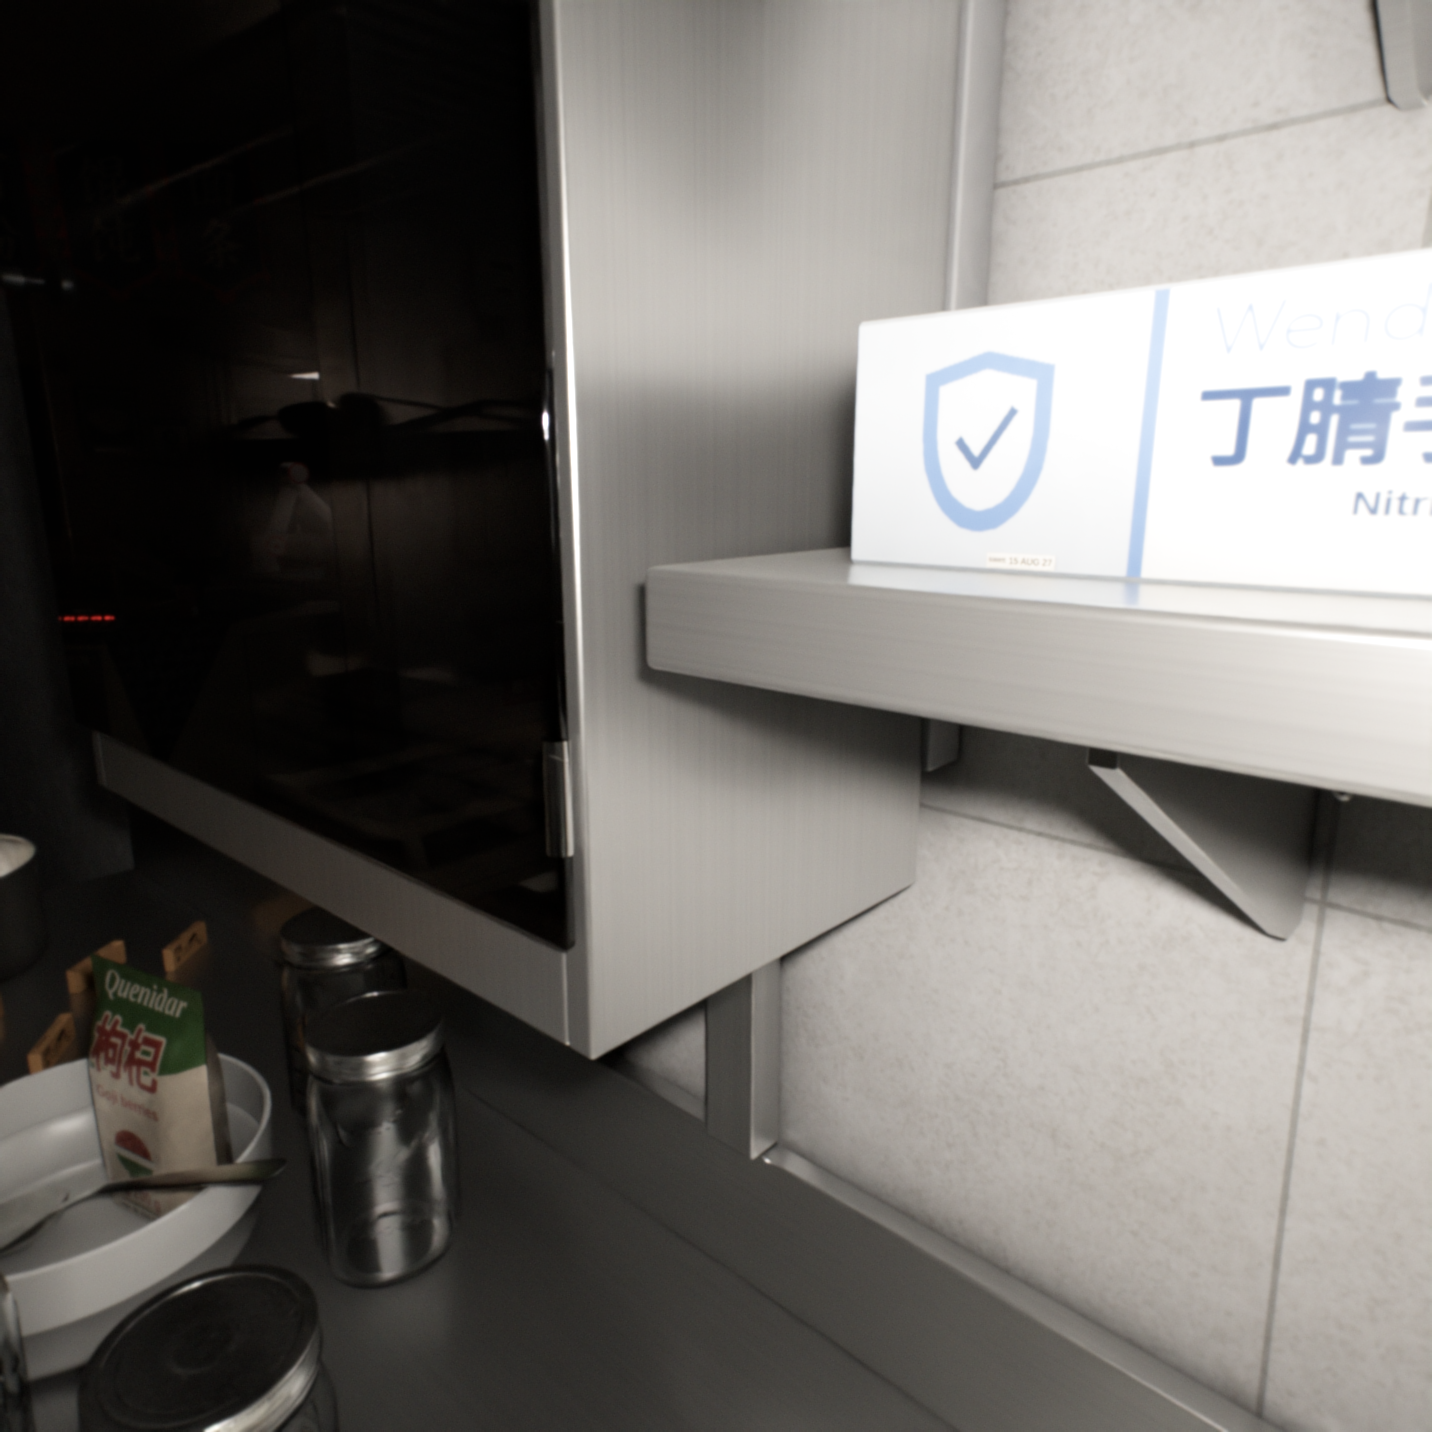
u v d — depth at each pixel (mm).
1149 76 421
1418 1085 418
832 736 448
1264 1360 480
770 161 363
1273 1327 475
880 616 240
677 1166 714
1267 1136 461
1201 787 302
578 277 310
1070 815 496
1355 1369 454
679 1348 637
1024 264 466
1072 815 495
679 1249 715
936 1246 582
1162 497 238
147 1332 443
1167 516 238
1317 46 383
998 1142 557
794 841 439
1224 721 193
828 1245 627
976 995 550
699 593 278
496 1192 771
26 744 1736
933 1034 574
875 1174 621
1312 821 419
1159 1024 485
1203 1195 485
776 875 433
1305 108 388
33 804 1772
